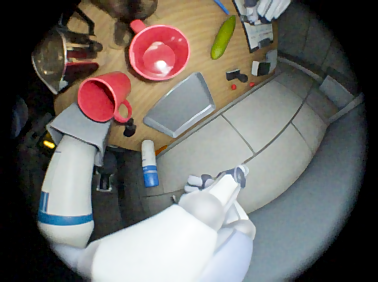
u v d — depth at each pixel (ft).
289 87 0.406
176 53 0.311
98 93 0.236
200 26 0.169
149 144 0.941
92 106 0.204
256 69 0.479
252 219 0.263
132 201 1.392
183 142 1.172
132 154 2.225
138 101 0.542
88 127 0.215
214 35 0.239
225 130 0.886
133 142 0.903
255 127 0.686
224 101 0.916
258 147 0.606
